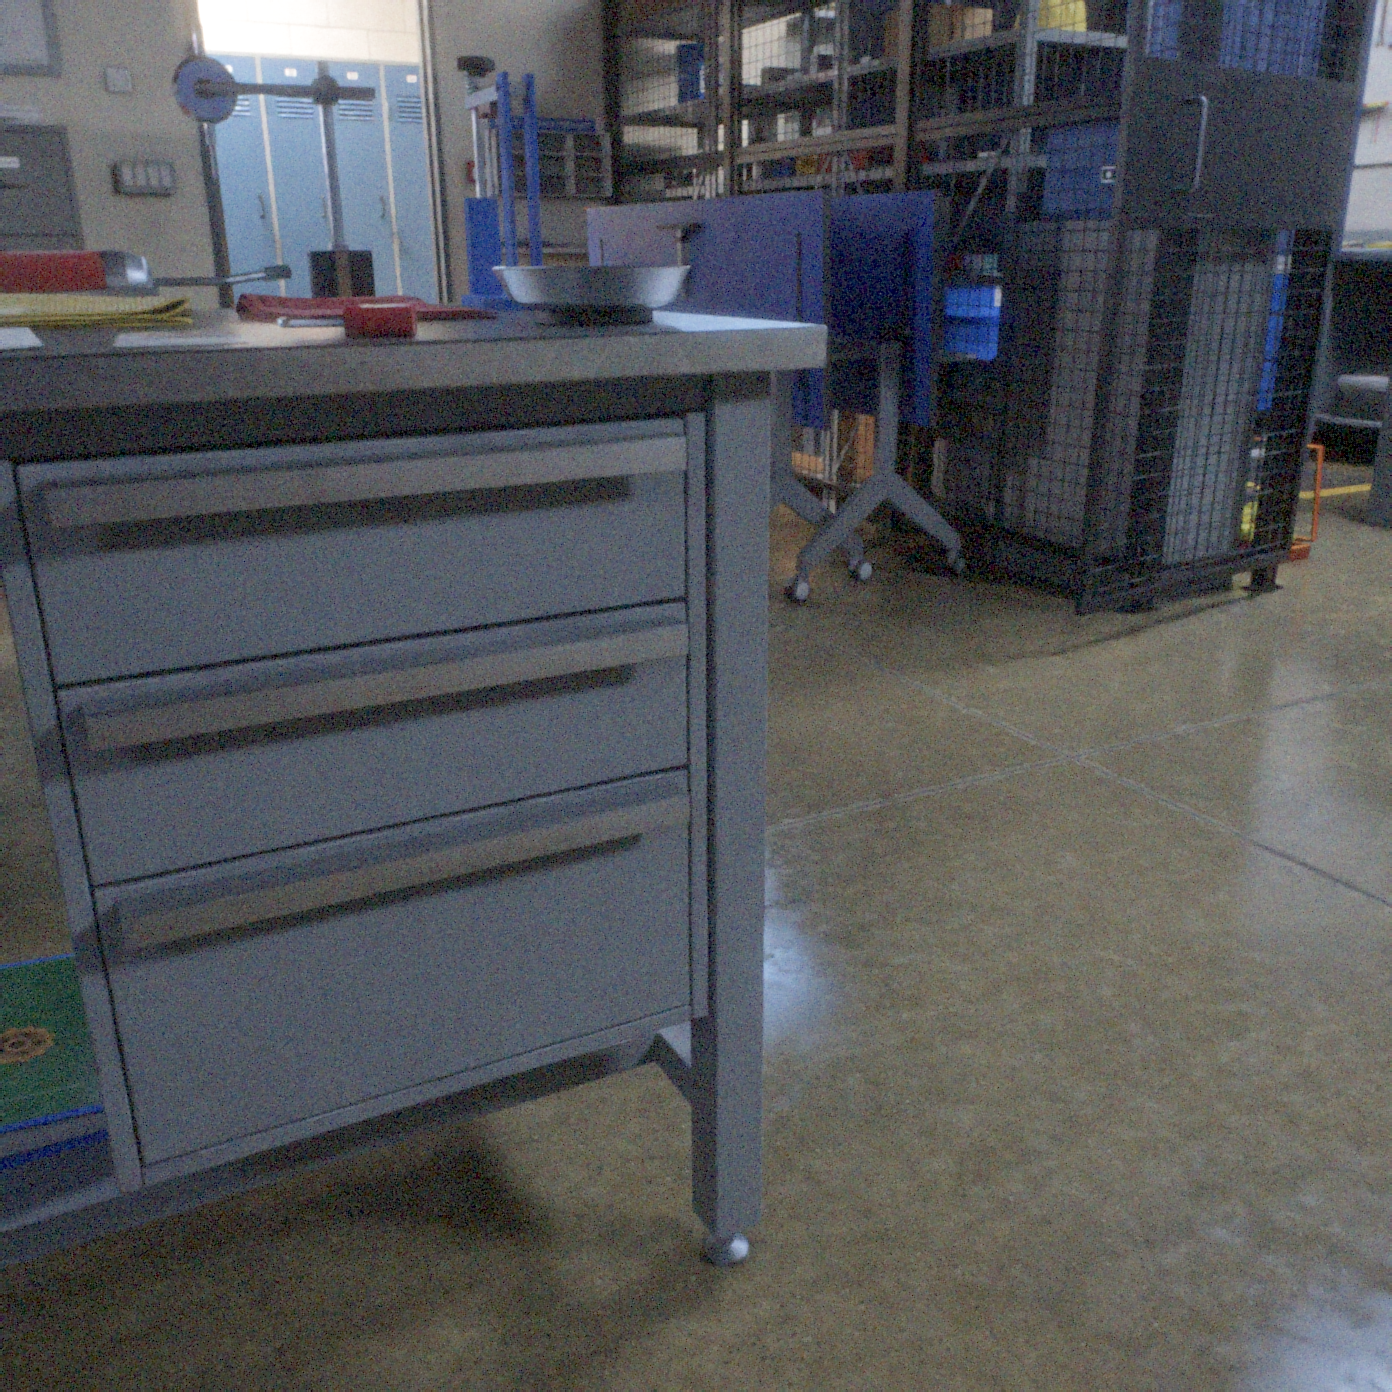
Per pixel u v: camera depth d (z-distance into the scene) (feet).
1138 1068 4.903
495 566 2.927
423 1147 4.500
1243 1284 3.879
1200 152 8.961
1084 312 11.173
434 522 2.830
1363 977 5.501
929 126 12.482
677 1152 4.466
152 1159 2.954
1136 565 10.172
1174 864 6.522
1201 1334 3.701
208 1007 2.911
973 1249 4.022
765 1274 3.931
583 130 18.741
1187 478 11.256
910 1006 5.316
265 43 21.413
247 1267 3.973
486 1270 3.954
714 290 12.357
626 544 3.067
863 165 14.525
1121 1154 4.439
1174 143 9.026
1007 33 11.497
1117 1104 4.698
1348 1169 4.358
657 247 13.242
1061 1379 3.558
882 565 12.744
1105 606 9.971
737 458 3.130
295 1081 3.068
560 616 3.077
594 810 3.163
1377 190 19.331
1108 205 10.849
